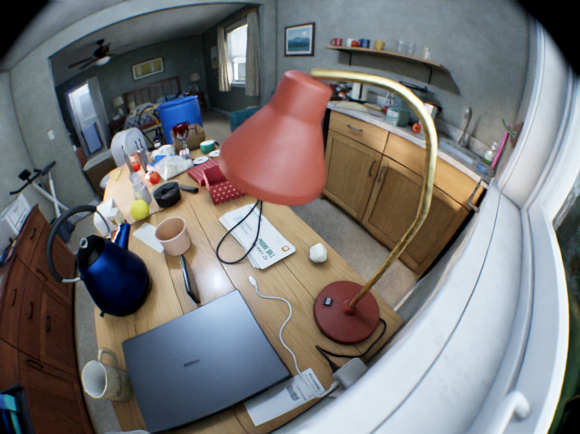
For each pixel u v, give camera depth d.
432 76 0.902
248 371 0.325
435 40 0.673
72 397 0.492
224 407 0.275
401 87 0.120
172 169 0.798
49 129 0.949
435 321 0.132
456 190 0.806
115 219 0.517
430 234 1.068
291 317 0.426
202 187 0.760
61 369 0.544
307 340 0.391
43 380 0.345
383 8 0.753
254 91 2.647
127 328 0.378
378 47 0.985
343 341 0.374
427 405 0.088
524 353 0.072
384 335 0.390
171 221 0.541
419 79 1.004
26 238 0.615
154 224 0.619
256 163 0.178
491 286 0.147
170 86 3.905
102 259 0.309
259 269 0.509
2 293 0.278
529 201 0.221
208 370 0.321
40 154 1.006
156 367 0.309
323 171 0.214
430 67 0.839
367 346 0.377
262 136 0.170
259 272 0.503
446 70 0.746
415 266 1.256
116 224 0.534
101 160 1.708
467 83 0.709
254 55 2.210
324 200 1.927
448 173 0.809
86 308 1.072
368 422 0.088
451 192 0.838
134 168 0.873
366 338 0.381
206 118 4.255
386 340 0.382
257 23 1.768
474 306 0.135
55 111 0.889
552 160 0.126
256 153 0.176
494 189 0.308
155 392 0.274
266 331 0.404
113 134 3.667
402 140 0.959
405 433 0.078
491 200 0.270
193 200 0.703
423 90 0.852
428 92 0.889
